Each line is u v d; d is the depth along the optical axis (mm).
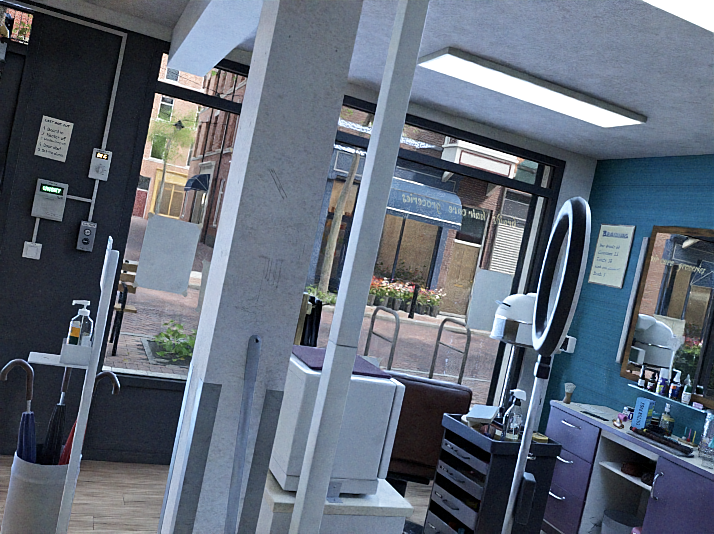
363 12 2812
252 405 1492
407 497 4285
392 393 1915
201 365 1495
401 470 3450
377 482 1936
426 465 3438
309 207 1488
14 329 3603
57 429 2619
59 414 2627
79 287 3700
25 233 3569
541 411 4964
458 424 2995
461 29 2772
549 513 4080
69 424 3763
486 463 2956
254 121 1432
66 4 3493
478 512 3015
